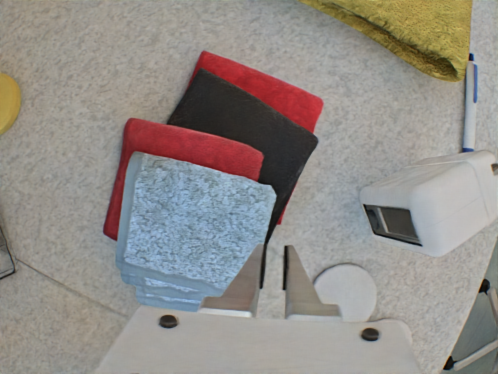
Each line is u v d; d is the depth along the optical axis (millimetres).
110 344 273
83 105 273
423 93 305
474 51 313
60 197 271
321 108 283
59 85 271
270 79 278
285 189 268
